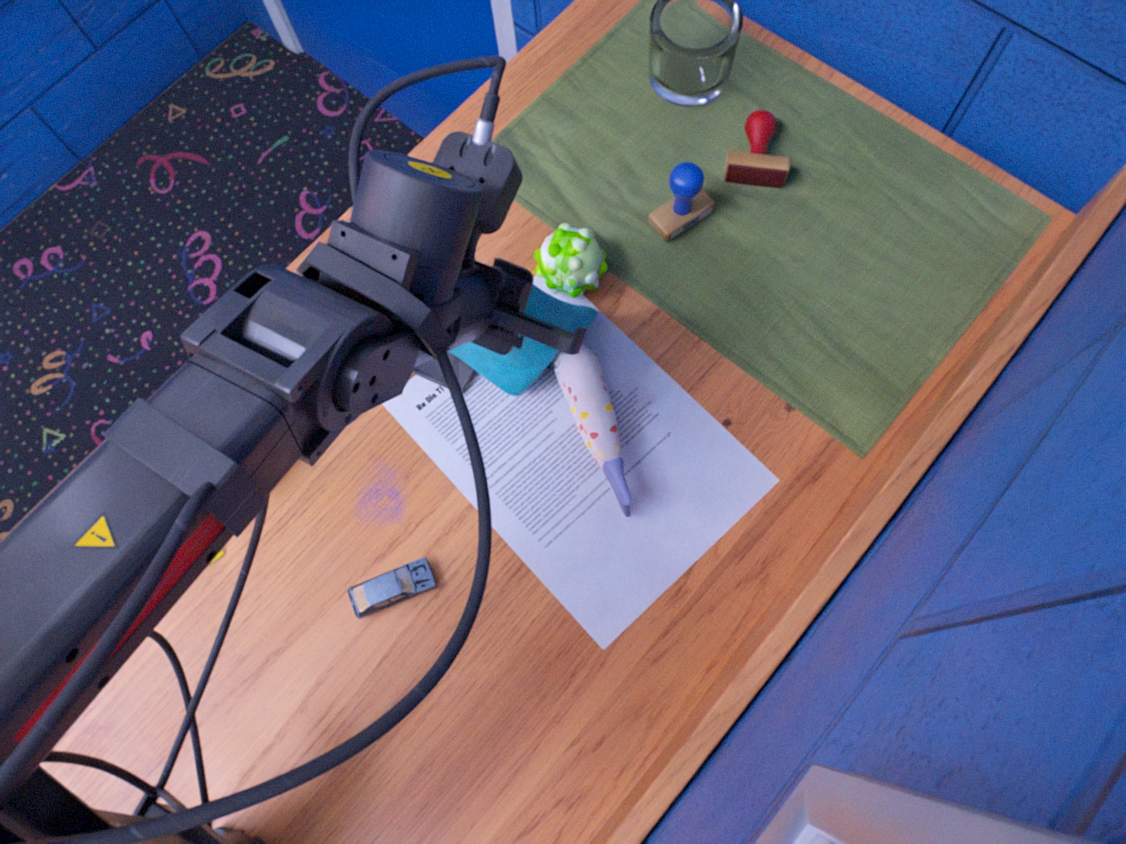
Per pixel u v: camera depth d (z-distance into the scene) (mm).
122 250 1898
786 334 740
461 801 627
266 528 710
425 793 630
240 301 355
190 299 1842
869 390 717
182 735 522
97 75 1883
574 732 639
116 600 286
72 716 291
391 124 1972
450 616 675
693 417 719
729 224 781
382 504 711
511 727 643
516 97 849
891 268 755
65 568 284
